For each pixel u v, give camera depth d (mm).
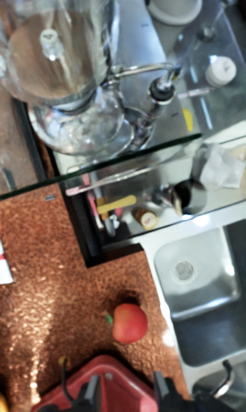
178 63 586
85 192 604
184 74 589
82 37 129
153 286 394
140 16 367
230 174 589
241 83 596
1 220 374
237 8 1334
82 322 394
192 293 896
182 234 606
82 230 452
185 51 584
